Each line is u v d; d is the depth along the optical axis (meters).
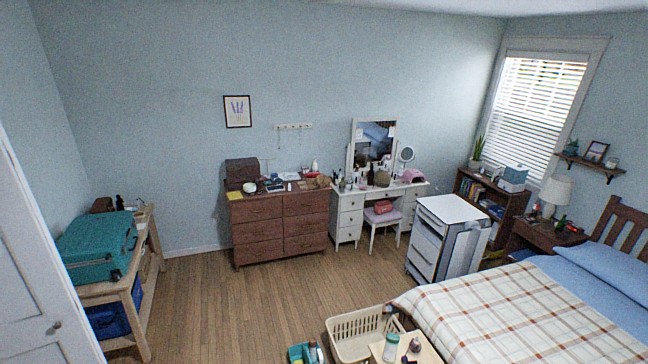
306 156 3.259
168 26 2.378
